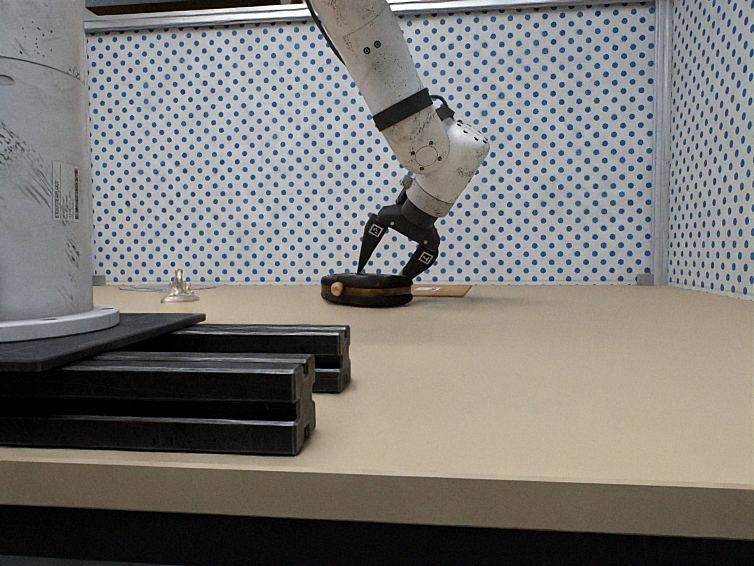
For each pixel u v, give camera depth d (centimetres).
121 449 27.0
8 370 25.6
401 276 90.1
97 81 146.9
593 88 132.9
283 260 143.9
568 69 133.3
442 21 136.0
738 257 99.1
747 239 96.1
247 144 143.3
